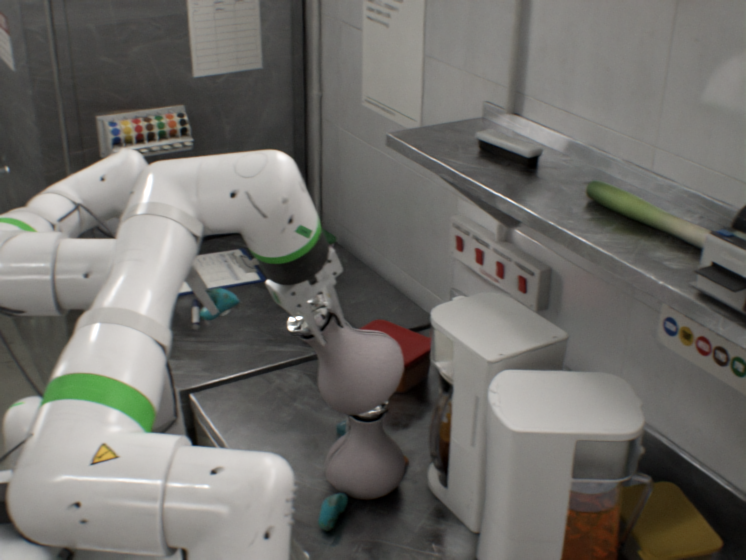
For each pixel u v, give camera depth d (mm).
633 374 1917
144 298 1141
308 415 2088
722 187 1624
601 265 1533
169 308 1174
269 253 1293
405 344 2193
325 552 1710
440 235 2444
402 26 2387
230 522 959
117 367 1059
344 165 2830
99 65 2582
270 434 2024
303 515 1797
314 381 2210
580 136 1907
